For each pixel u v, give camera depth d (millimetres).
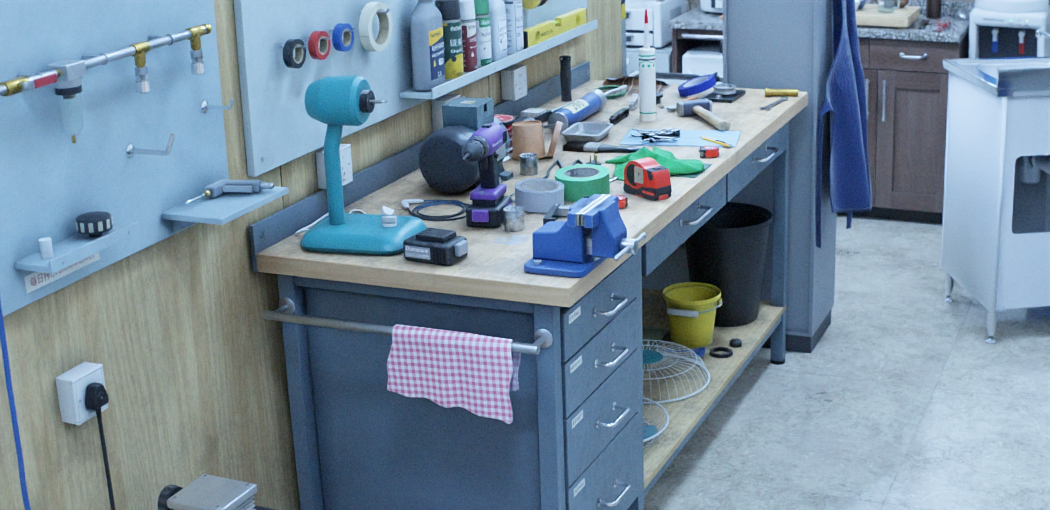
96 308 2673
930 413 4301
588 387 3107
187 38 2736
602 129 4039
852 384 4533
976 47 5890
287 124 3166
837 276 5504
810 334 4758
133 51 2589
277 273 3101
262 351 3200
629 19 6392
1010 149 4615
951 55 5809
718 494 3877
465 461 3137
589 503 3181
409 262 3016
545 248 2942
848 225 4891
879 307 5171
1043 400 4347
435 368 2955
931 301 5208
